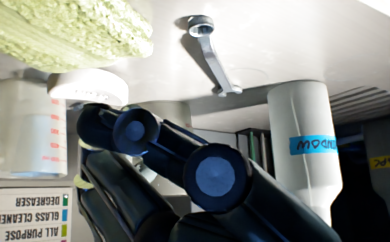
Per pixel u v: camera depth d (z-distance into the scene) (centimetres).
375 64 39.4
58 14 22.0
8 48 25.5
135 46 27.2
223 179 10.2
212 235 9.5
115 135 11.7
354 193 131.5
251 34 31.0
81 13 22.2
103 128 12.0
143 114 11.6
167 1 25.4
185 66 37.5
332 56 36.6
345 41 33.2
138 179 12.0
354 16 28.7
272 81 43.4
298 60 37.2
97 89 36.5
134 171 12.6
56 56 27.7
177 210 66.5
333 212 89.2
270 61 37.2
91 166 13.3
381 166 65.6
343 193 94.4
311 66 39.1
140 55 29.0
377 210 139.1
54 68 30.5
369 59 37.8
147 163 11.6
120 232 12.8
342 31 31.2
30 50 26.1
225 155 10.4
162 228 9.9
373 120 68.1
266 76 41.6
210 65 33.7
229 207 10.0
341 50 35.2
